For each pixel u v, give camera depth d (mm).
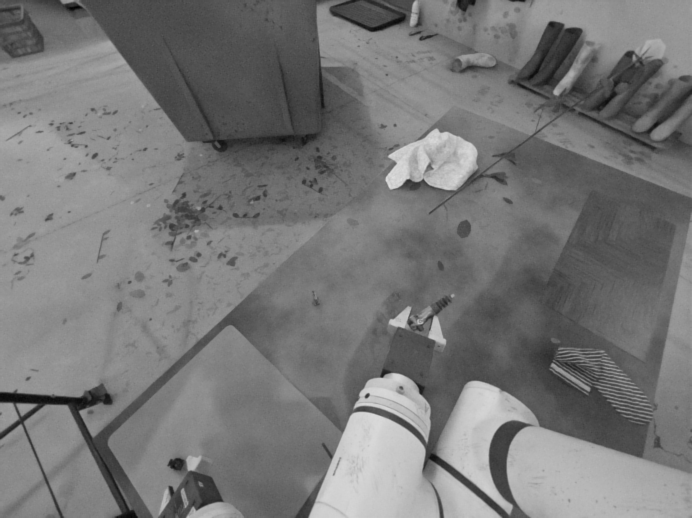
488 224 792
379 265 720
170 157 1885
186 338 1234
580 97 2181
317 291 681
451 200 841
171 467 487
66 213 1622
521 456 272
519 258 731
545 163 929
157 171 1811
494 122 1053
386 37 2892
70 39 2879
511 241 760
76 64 2590
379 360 595
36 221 1590
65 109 2195
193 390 562
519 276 703
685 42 1730
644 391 562
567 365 587
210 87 1440
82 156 1892
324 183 1750
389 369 387
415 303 664
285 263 724
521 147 974
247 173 1800
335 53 2700
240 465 497
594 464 223
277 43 1295
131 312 1298
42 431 1048
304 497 474
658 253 737
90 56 2675
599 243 755
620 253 737
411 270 712
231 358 595
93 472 983
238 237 1528
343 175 1788
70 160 1871
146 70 1338
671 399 1102
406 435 301
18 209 1635
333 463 297
